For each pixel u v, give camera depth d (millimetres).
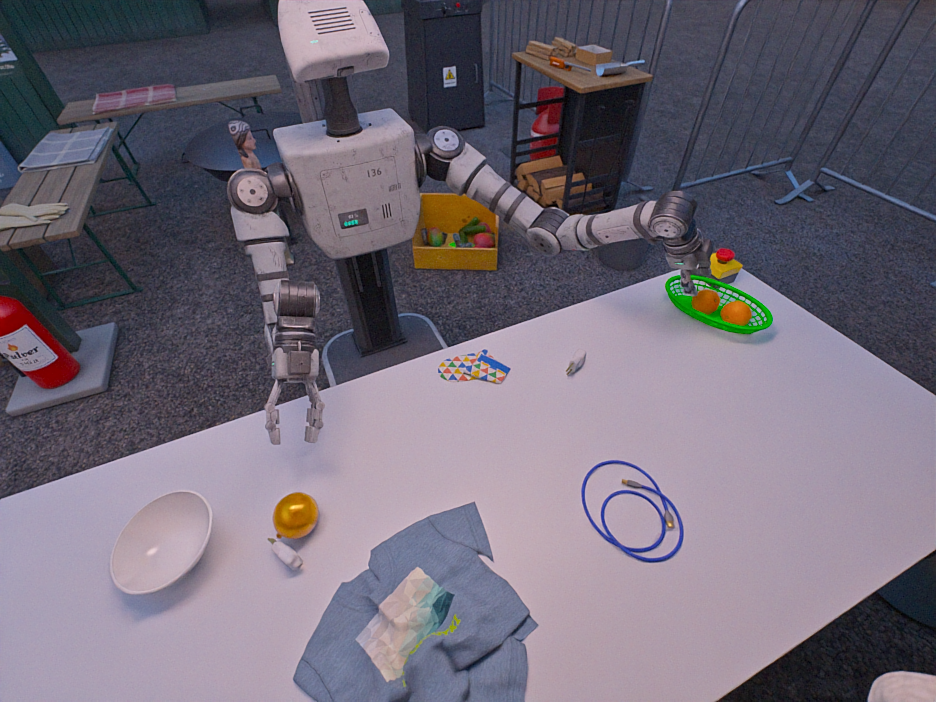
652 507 734
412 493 762
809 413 853
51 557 703
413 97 3742
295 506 682
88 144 2482
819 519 713
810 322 1027
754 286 1123
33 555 706
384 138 956
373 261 1366
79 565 694
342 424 865
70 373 1835
